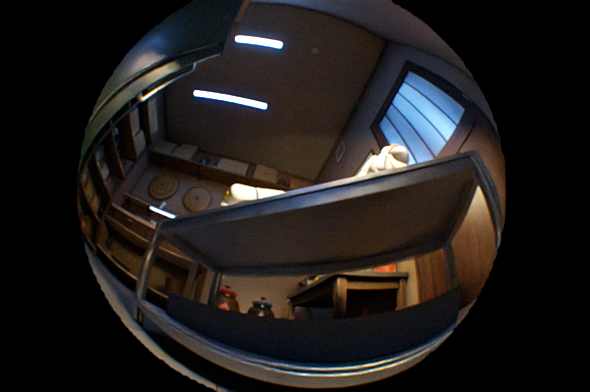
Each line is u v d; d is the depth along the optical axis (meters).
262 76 2.145
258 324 0.315
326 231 0.518
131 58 0.099
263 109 2.526
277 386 0.237
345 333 0.245
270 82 2.209
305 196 0.403
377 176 0.355
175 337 0.247
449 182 0.288
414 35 0.606
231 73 2.105
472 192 0.293
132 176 2.089
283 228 0.525
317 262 0.696
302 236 0.550
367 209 0.433
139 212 1.987
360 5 0.579
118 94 0.130
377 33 1.317
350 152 2.212
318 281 0.894
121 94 0.139
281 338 0.278
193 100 2.404
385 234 0.514
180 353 0.286
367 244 0.564
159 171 2.563
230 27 0.371
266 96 2.370
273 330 0.296
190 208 2.347
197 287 1.681
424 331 0.166
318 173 3.341
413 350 0.124
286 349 0.256
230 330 0.318
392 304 0.851
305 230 0.523
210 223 0.479
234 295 1.610
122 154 1.649
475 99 0.411
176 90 2.235
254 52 1.874
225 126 2.768
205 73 2.074
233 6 0.276
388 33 1.042
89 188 0.793
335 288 0.739
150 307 0.355
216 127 2.785
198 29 0.238
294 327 0.289
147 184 2.331
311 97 2.332
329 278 0.808
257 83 2.225
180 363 0.181
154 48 0.149
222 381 0.183
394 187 0.322
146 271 0.486
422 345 0.124
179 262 1.620
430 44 0.532
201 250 0.757
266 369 0.174
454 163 0.280
